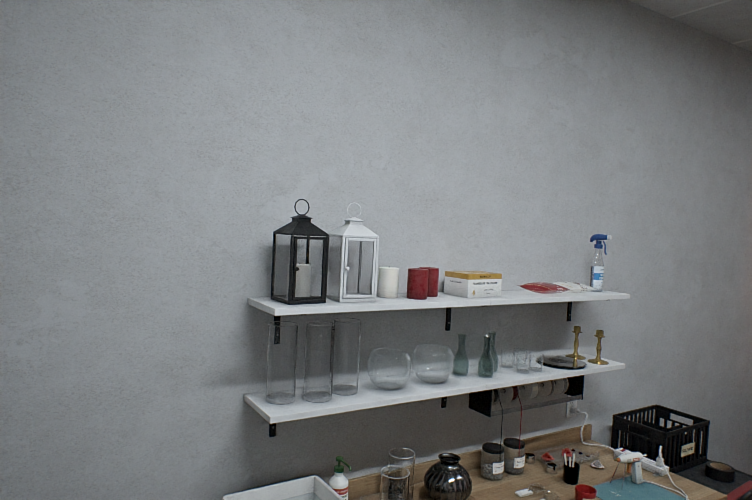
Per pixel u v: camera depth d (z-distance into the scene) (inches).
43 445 56.88
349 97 73.14
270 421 60.15
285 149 68.85
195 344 64.41
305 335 71.76
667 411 109.12
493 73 86.13
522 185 90.84
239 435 67.85
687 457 99.13
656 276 112.25
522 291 88.93
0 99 53.30
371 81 74.75
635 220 107.47
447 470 75.45
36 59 54.65
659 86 109.07
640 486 84.37
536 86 91.22
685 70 113.45
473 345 87.20
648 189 109.12
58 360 57.15
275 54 67.47
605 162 101.68
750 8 103.45
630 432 100.35
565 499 79.26
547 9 91.53
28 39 54.21
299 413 61.92
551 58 92.69
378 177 76.21
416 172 79.52
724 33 116.45
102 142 58.13
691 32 113.79
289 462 71.60
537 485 82.27
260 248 67.89
